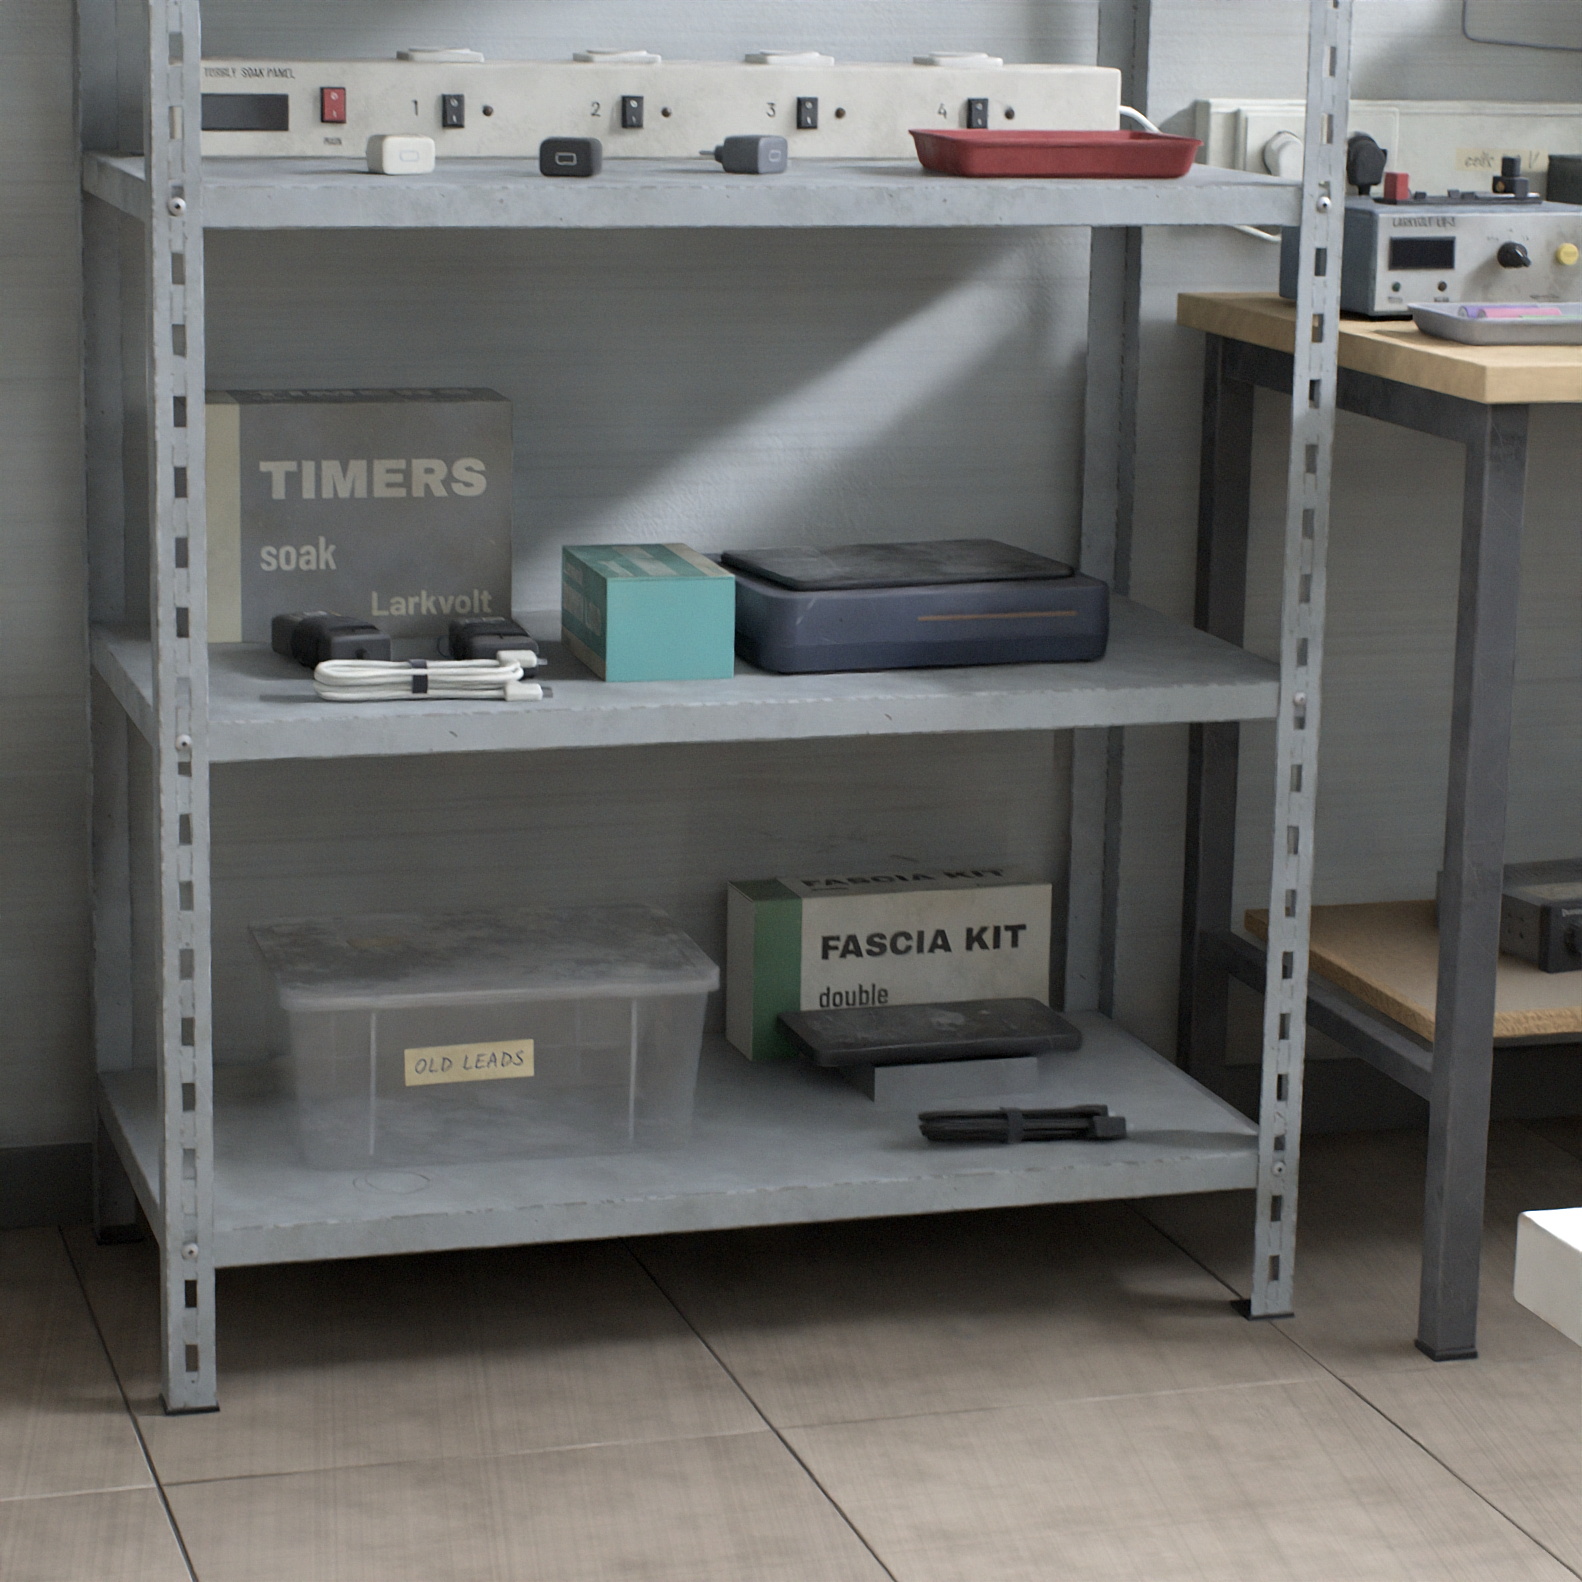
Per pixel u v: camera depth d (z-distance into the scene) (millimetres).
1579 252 3287
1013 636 3128
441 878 3424
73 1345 3098
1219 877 3546
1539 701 3695
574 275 3350
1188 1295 3262
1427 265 3238
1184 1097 3324
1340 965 3363
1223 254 3514
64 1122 3373
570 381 3367
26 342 3231
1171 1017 3653
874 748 3515
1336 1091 3704
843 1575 2693
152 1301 3201
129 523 3285
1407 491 3613
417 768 3398
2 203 3203
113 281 3207
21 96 3190
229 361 3281
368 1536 2743
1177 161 3065
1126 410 3468
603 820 3456
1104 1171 3142
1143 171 3063
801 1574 2693
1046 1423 2976
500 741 2927
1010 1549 2742
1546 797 3718
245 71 3083
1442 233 3239
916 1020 3373
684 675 3054
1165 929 3633
